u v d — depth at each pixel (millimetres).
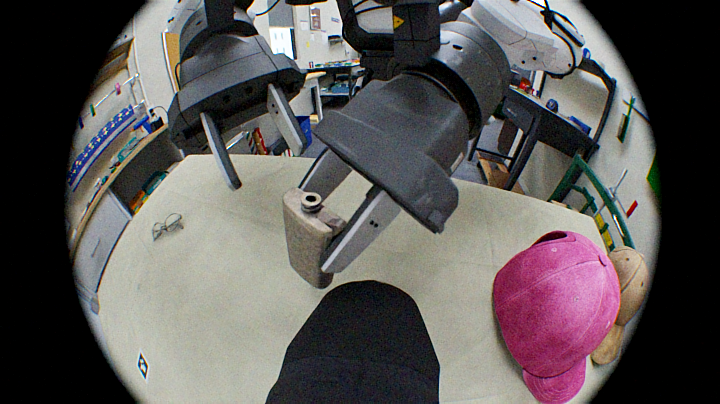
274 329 167
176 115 67
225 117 111
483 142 2049
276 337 160
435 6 52
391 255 235
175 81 606
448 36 78
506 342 124
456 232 255
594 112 364
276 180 346
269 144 1971
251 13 119
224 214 286
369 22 257
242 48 89
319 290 204
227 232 259
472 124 106
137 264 182
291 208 108
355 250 115
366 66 364
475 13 74
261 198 312
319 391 69
